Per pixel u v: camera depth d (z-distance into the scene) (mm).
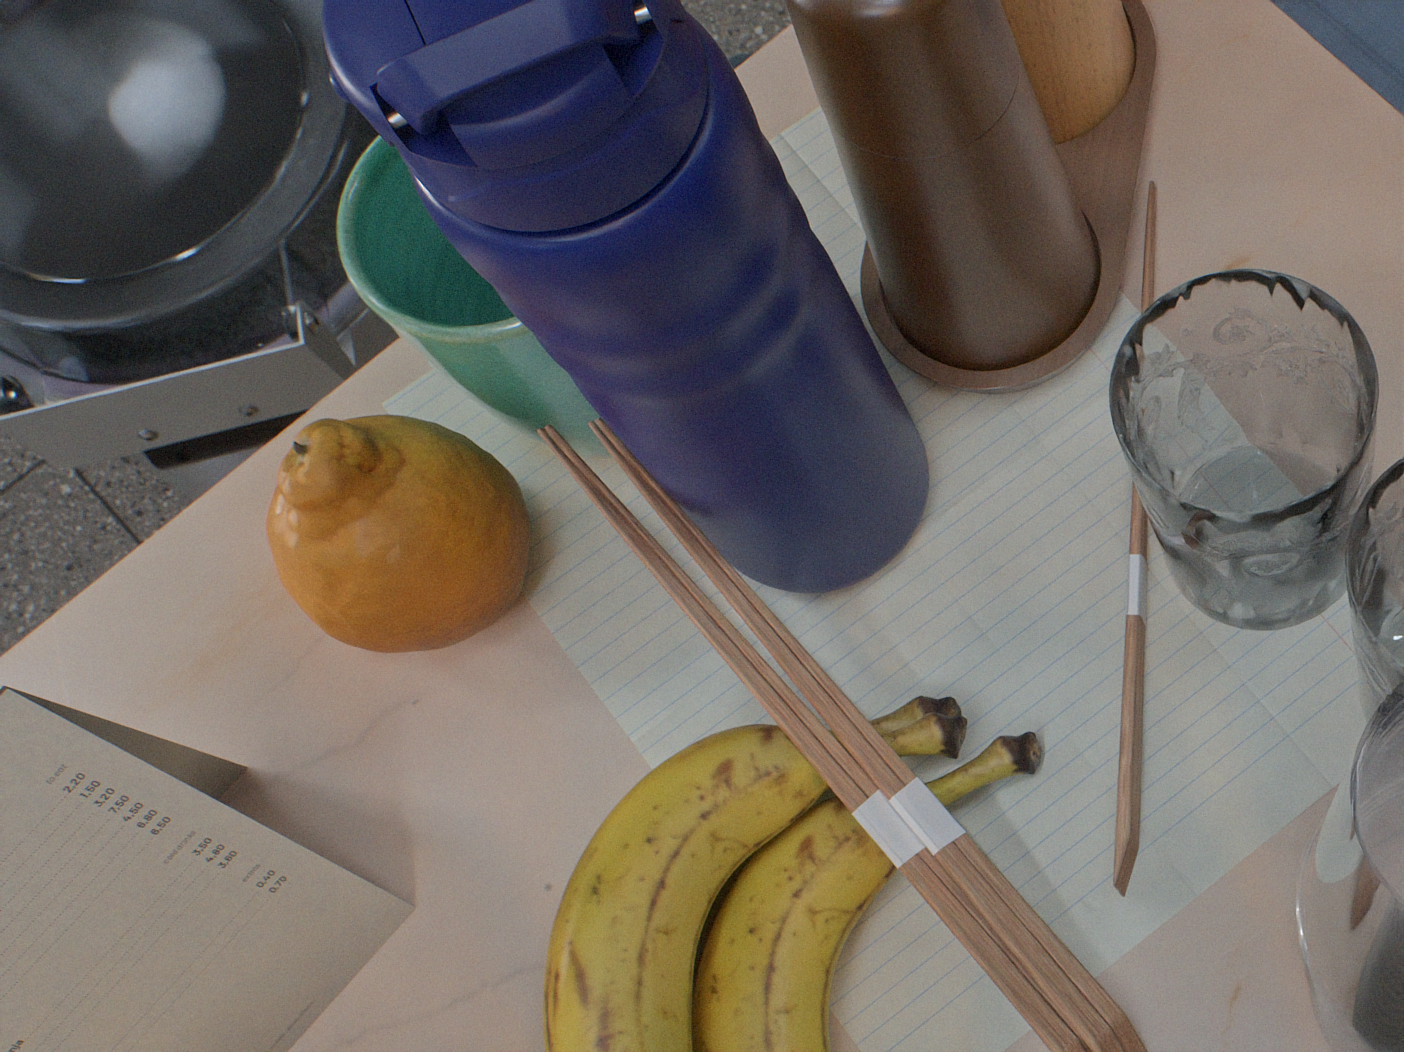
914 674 591
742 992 527
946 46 476
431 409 618
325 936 550
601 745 586
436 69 351
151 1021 517
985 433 614
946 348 598
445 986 565
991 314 579
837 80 484
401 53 368
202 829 500
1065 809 578
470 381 541
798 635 595
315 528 533
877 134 499
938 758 583
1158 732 585
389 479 540
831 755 538
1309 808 578
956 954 566
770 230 444
